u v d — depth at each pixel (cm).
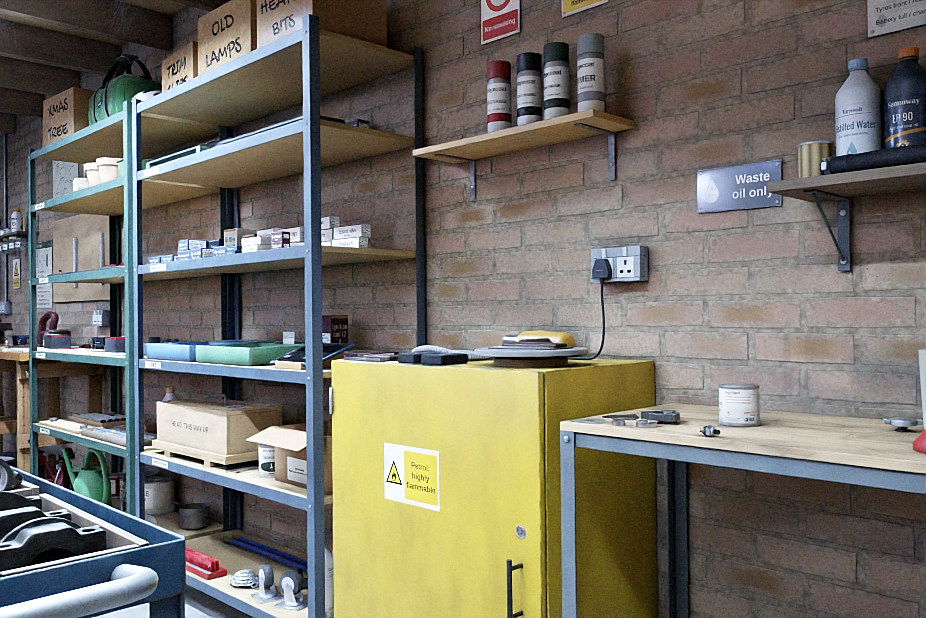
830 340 168.2
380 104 273.0
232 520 338.1
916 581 156.9
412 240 261.7
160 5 370.4
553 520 168.5
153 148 380.9
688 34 191.2
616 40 205.6
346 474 212.5
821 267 169.4
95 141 364.4
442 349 202.3
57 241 489.9
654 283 198.0
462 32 245.2
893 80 150.6
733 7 183.1
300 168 295.2
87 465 373.8
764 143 178.2
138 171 307.4
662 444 146.3
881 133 155.1
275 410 285.5
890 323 160.0
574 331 215.3
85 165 351.9
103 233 438.1
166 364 290.9
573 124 196.9
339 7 242.8
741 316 182.0
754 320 179.9
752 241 180.2
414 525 193.3
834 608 167.8
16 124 551.7
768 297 177.7
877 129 154.5
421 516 191.6
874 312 162.1
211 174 305.6
